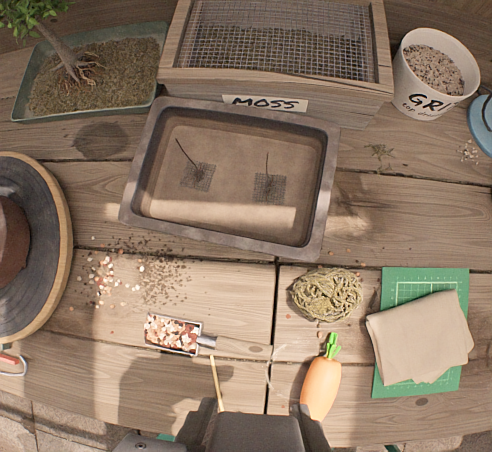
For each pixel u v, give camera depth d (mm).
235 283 368
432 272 354
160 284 371
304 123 319
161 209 366
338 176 378
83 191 392
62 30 400
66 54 330
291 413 179
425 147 378
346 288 326
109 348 365
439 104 325
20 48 428
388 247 365
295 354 355
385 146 381
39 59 412
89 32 393
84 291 375
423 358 326
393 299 353
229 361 359
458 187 369
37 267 334
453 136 378
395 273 356
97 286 375
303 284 345
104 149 398
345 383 347
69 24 388
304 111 354
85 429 1164
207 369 357
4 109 419
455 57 332
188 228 311
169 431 349
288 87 300
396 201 371
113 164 394
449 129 380
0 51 425
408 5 321
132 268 376
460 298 348
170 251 375
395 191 373
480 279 353
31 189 345
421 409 336
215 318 364
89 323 370
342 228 370
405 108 370
